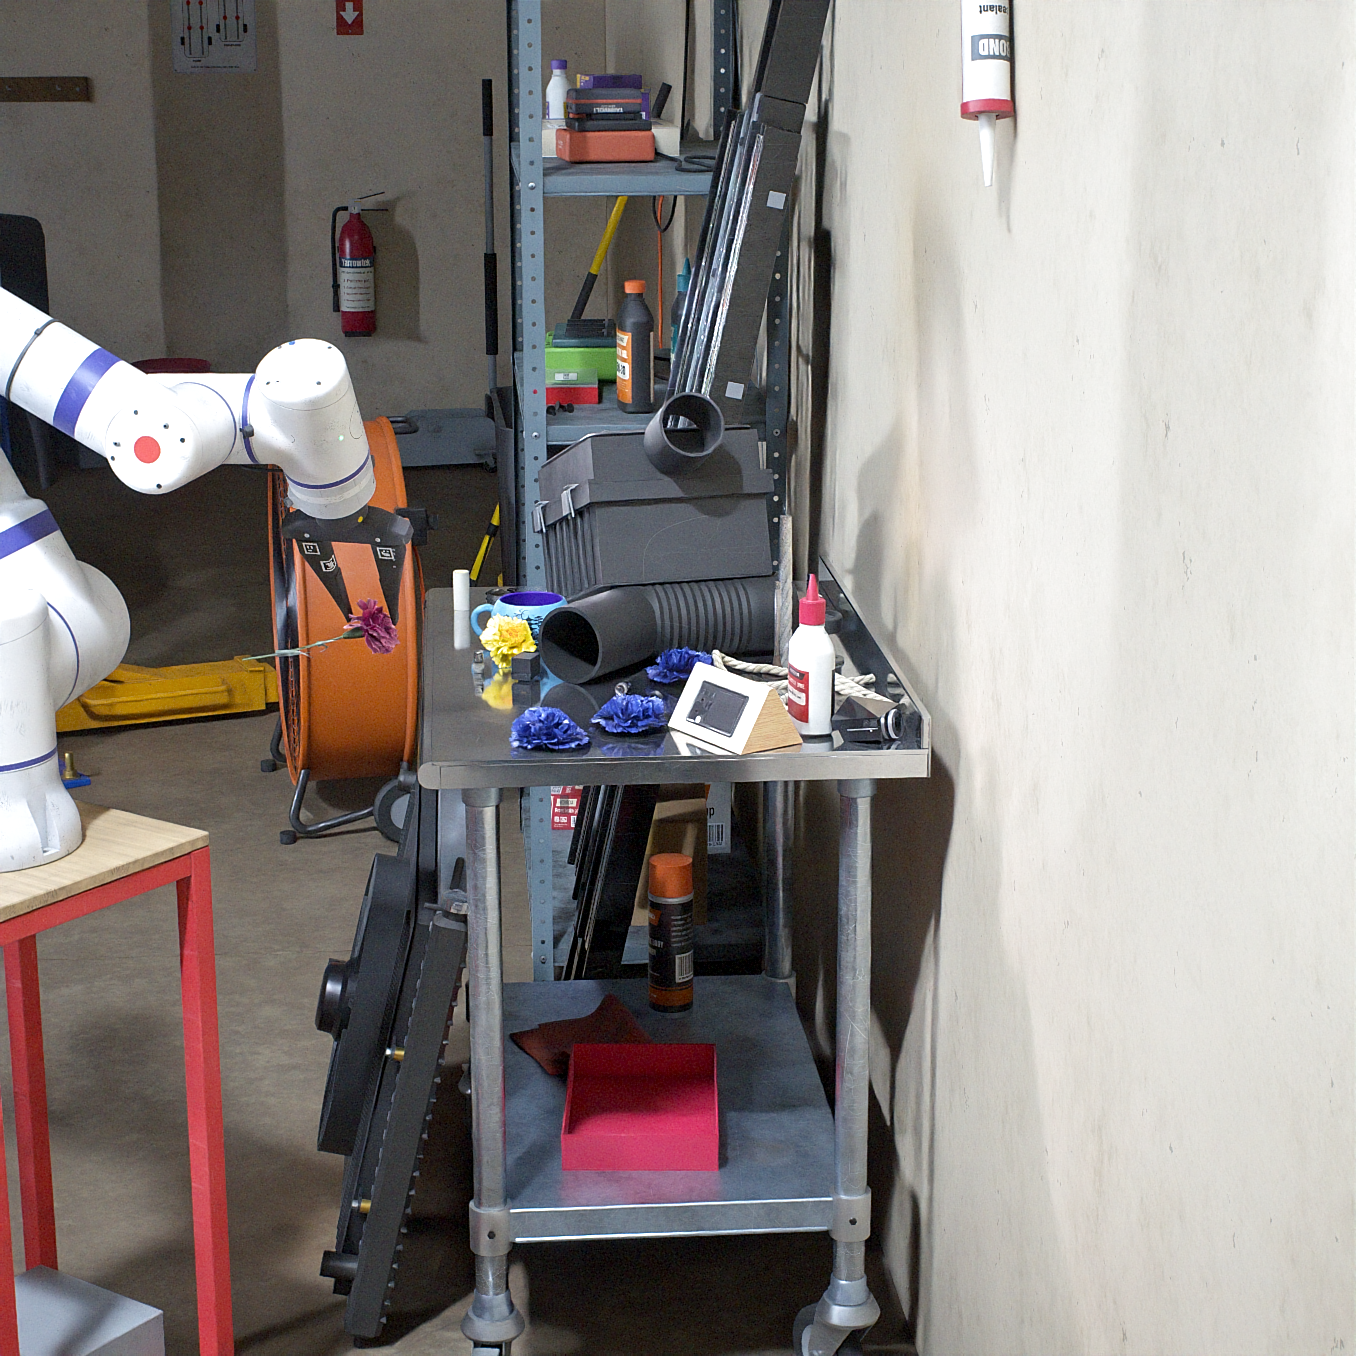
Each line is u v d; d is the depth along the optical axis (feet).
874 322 12.241
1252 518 6.472
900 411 11.578
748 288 12.882
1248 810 6.559
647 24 25.815
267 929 16.835
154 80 32.430
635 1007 12.943
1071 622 8.419
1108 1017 8.046
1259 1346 6.566
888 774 10.263
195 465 9.180
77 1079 14.559
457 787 10.134
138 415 9.111
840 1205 10.912
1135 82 7.485
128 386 9.190
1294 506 6.144
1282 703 6.267
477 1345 10.982
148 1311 10.346
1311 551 6.029
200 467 9.255
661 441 11.313
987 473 9.703
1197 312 6.912
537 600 11.935
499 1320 10.903
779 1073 12.167
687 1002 12.818
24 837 9.451
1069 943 8.546
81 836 9.763
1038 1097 9.066
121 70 32.368
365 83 32.645
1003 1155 9.687
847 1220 10.917
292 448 9.597
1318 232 5.931
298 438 9.552
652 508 11.526
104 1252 12.593
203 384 9.528
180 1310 12.048
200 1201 10.218
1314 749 6.039
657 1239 12.718
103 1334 10.172
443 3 32.477
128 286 33.039
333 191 32.947
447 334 33.518
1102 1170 8.166
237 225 32.957
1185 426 7.050
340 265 32.852
